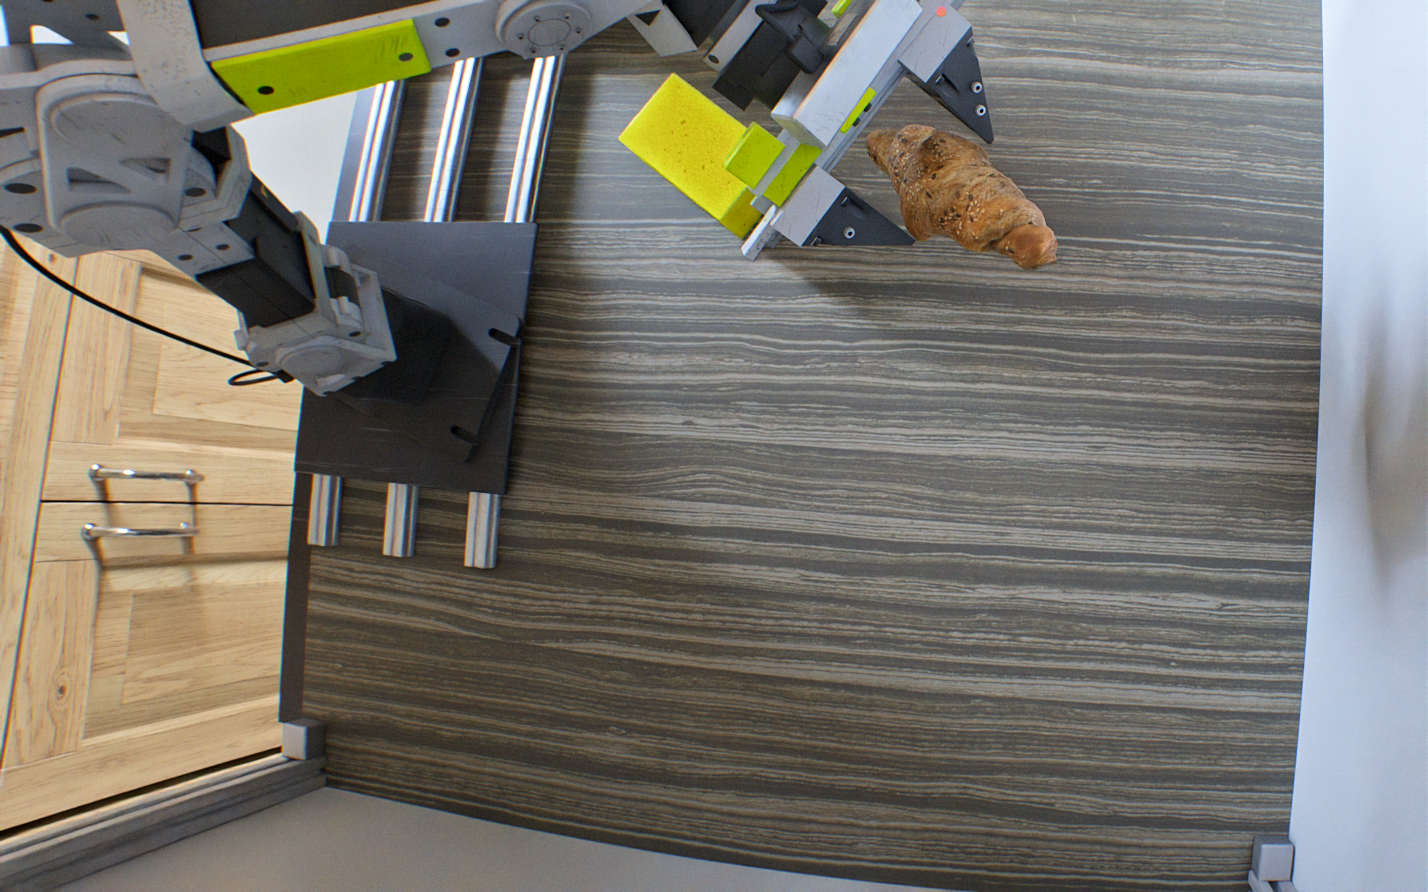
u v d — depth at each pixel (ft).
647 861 2.254
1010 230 1.766
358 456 2.339
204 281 1.435
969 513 2.418
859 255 2.480
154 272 3.286
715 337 2.459
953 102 1.751
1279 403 2.446
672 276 2.475
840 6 1.647
